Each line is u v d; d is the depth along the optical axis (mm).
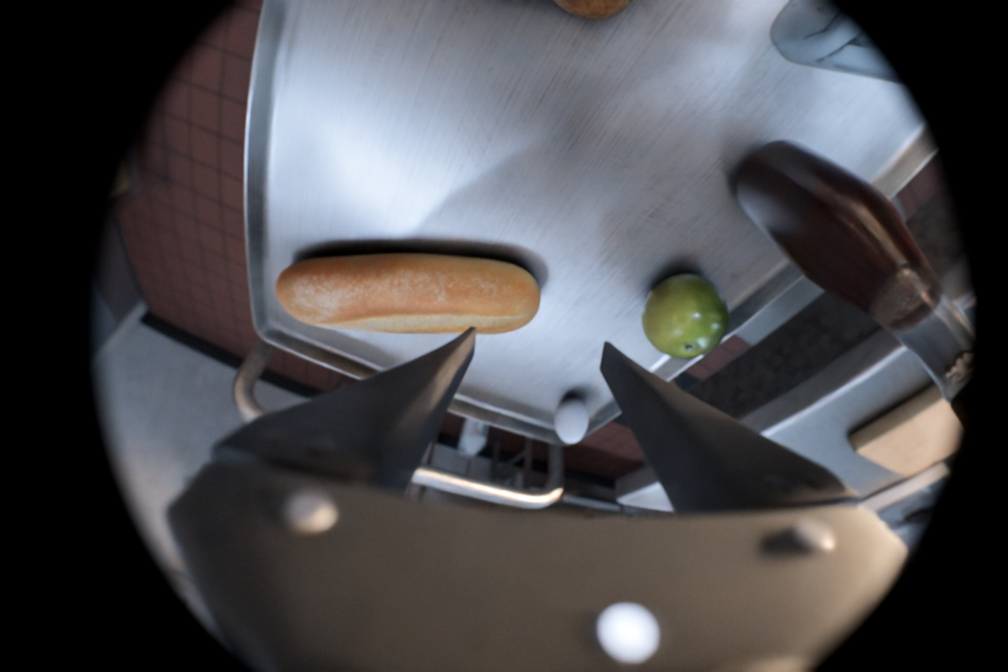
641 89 180
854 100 160
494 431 2199
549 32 161
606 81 179
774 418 296
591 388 399
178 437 1335
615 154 211
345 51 165
